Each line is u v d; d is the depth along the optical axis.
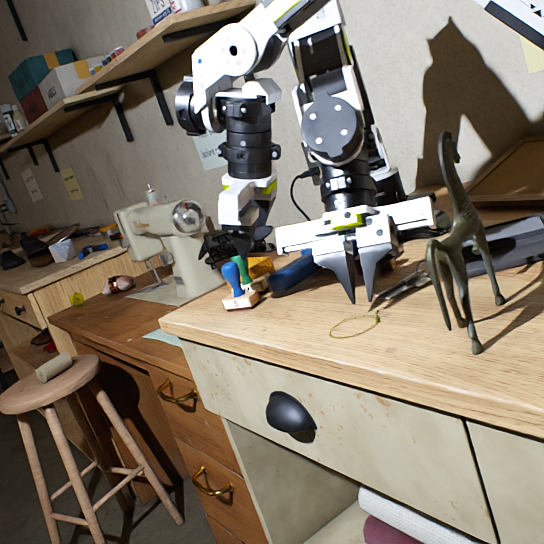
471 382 0.516
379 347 0.642
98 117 2.722
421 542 0.987
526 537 0.541
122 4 2.143
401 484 0.668
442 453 0.589
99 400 1.998
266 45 0.717
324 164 0.750
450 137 0.607
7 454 3.228
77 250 2.642
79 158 3.140
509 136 1.154
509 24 0.604
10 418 3.746
